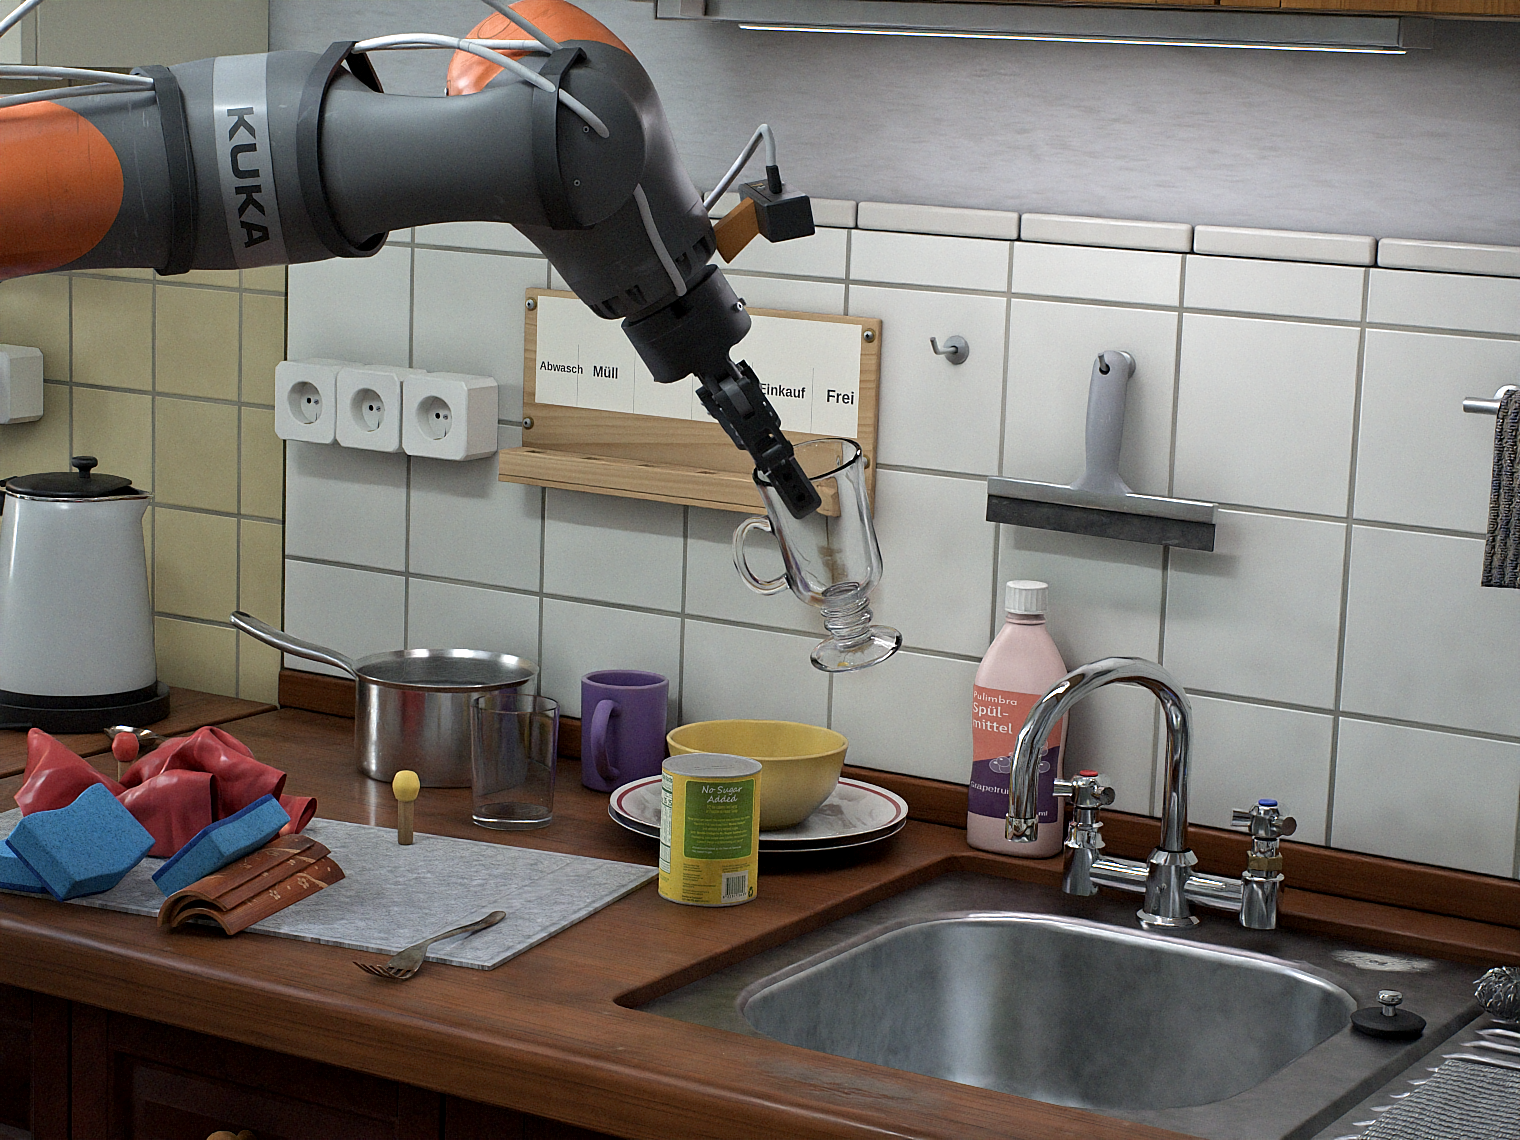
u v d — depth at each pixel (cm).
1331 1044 220.1
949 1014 249.7
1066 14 229.9
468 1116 218.0
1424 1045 221.7
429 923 234.6
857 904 248.8
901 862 258.0
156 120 199.4
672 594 282.4
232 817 237.9
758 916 241.0
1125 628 259.8
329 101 200.2
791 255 271.7
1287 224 249.2
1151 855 247.9
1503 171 239.7
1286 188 248.8
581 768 279.1
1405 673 247.8
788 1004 232.0
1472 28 239.6
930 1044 249.0
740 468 276.0
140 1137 234.8
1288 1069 214.5
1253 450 252.1
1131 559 258.8
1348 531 248.8
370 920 234.8
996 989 250.4
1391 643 248.1
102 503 292.8
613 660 286.7
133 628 295.8
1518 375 240.2
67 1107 237.9
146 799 248.5
